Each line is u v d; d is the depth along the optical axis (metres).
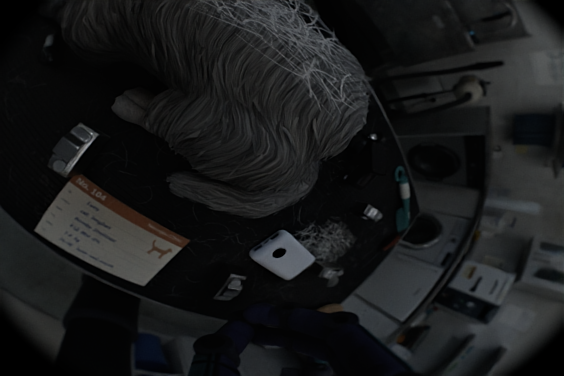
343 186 0.291
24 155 0.081
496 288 0.629
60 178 0.108
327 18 0.868
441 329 0.840
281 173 0.113
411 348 0.773
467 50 0.482
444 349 0.658
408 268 1.126
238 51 0.069
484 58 0.700
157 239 0.165
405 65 0.783
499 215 1.201
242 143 0.092
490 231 1.096
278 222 0.241
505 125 0.956
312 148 0.110
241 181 0.116
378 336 0.782
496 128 1.041
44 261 0.454
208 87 0.084
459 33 0.435
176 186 0.148
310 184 0.205
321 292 0.324
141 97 0.115
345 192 0.297
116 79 0.119
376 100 0.307
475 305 0.632
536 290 0.516
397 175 0.358
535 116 0.653
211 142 0.094
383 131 0.328
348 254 0.338
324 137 0.106
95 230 0.130
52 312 0.401
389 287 1.073
